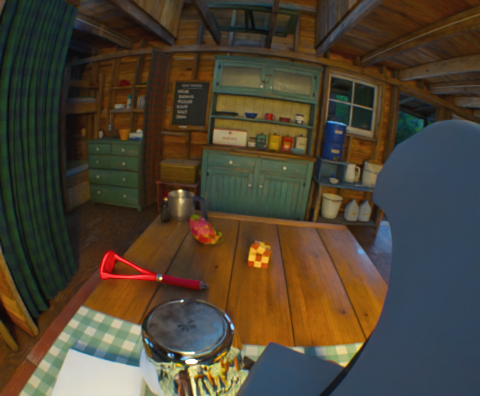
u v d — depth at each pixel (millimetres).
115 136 2865
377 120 2844
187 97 2817
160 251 771
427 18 1002
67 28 868
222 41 2719
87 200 2910
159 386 201
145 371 213
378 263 2197
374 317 531
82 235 2083
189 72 2862
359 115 3532
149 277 589
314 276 726
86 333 379
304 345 455
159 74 2475
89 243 1980
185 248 815
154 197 2947
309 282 694
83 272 1566
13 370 511
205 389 201
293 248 893
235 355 231
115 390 255
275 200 2690
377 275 730
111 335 400
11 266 761
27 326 771
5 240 724
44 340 516
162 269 679
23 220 892
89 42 2296
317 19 2361
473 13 574
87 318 421
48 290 1053
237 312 552
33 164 922
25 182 879
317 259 827
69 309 719
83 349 334
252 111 2844
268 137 2931
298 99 2500
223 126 2919
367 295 627
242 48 2575
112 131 2848
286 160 2550
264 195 2678
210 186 2665
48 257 1088
